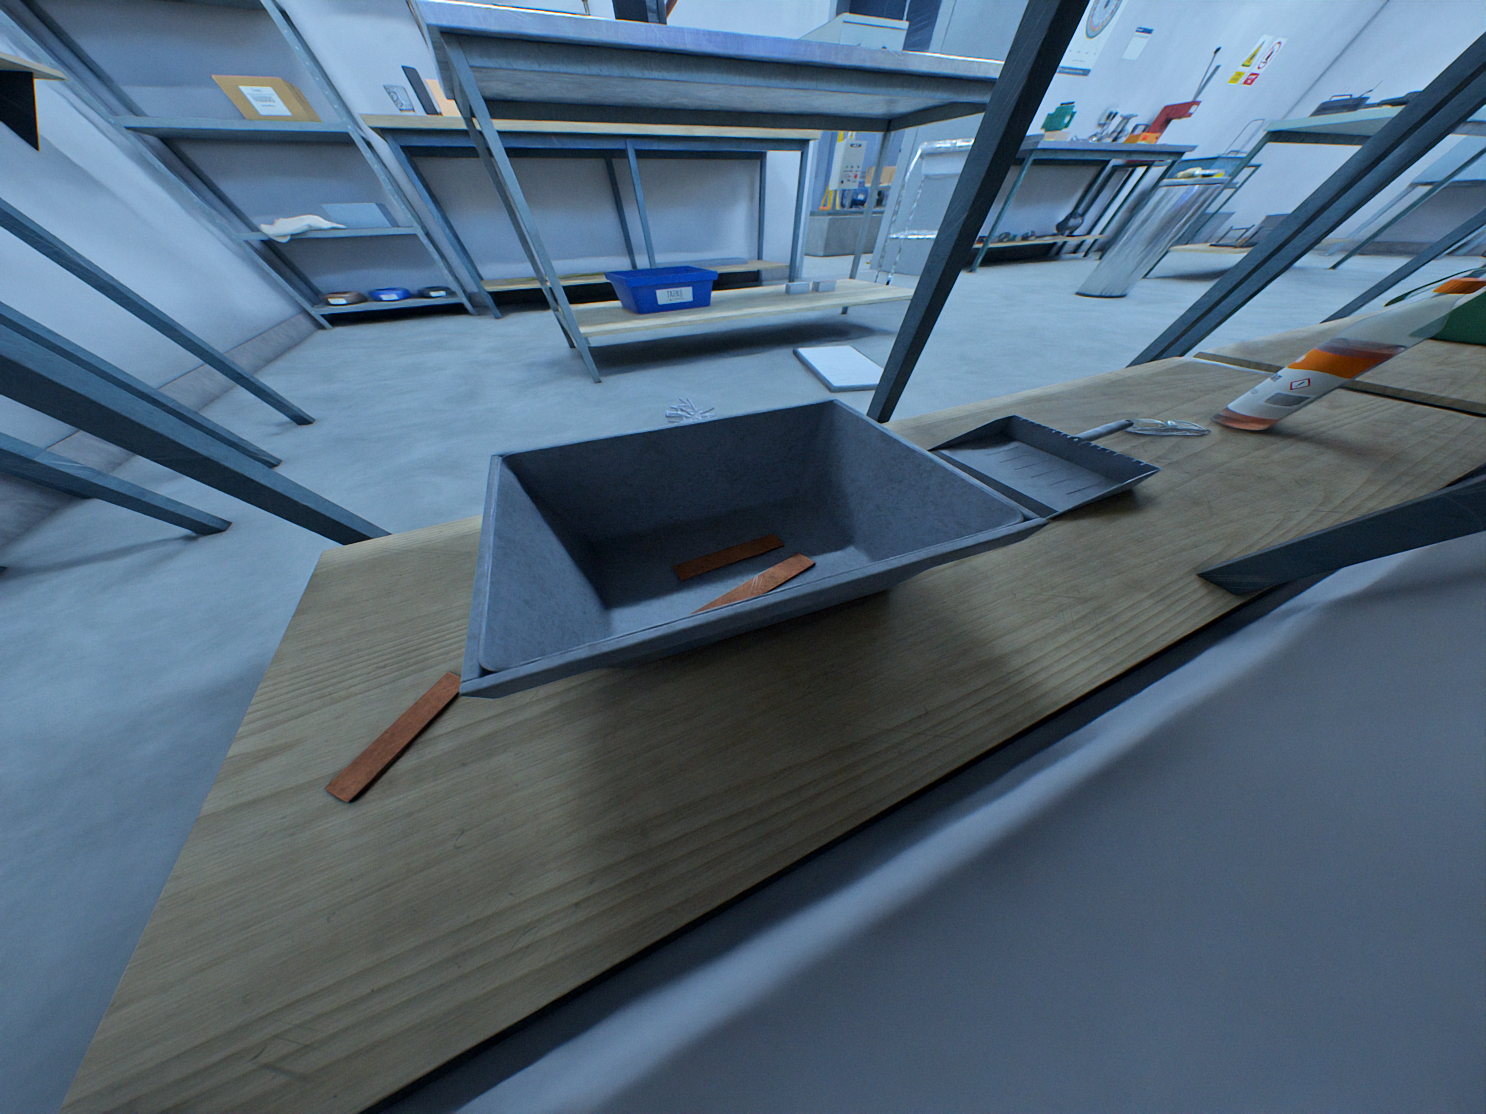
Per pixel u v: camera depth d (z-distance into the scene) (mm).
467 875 223
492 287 2105
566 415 1110
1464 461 536
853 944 171
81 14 1335
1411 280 2431
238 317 1578
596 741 279
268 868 228
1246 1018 89
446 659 333
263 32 1480
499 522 254
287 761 273
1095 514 465
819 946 180
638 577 399
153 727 445
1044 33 309
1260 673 258
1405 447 568
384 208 1895
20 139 1109
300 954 201
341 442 1009
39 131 1174
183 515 673
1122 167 3328
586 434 1011
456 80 782
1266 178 3869
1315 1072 77
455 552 440
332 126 1547
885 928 173
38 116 1195
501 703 302
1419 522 262
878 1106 104
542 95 1003
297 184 1816
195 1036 181
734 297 1586
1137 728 258
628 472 379
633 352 1597
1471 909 91
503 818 244
